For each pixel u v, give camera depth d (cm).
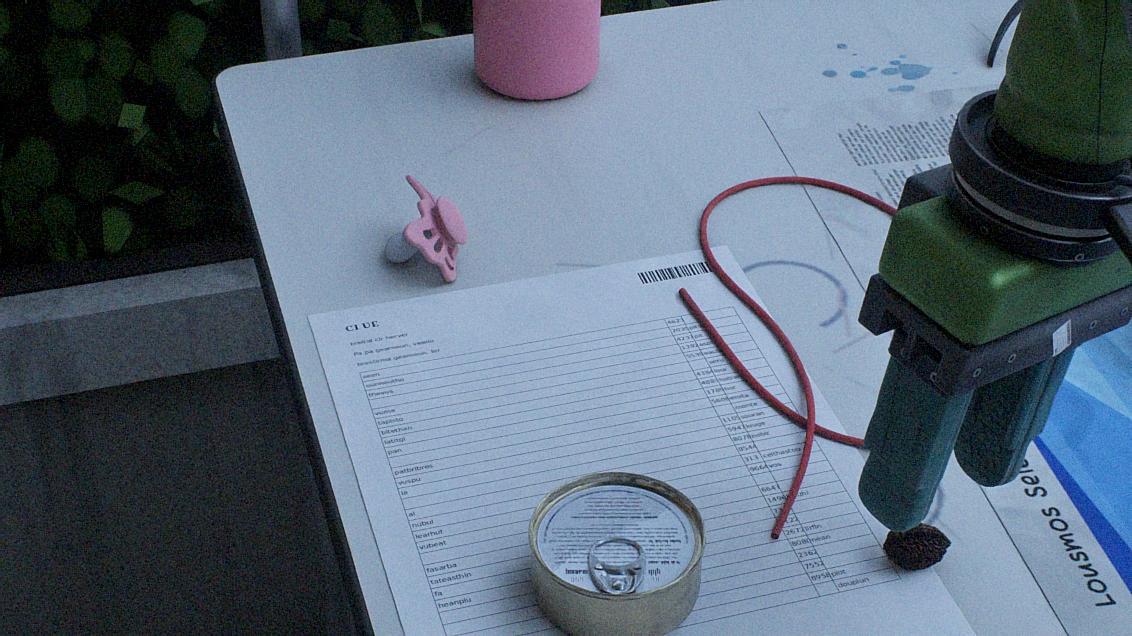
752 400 80.1
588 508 70.6
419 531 73.3
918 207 61.0
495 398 80.0
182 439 140.7
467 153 96.3
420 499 74.8
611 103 100.6
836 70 103.8
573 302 85.7
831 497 75.2
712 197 93.1
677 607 68.2
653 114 99.7
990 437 69.7
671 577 67.7
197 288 133.6
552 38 97.9
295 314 84.9
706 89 101.9
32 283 133.4
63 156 129.3
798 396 80.4
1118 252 61.9
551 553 68.7
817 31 107.5
